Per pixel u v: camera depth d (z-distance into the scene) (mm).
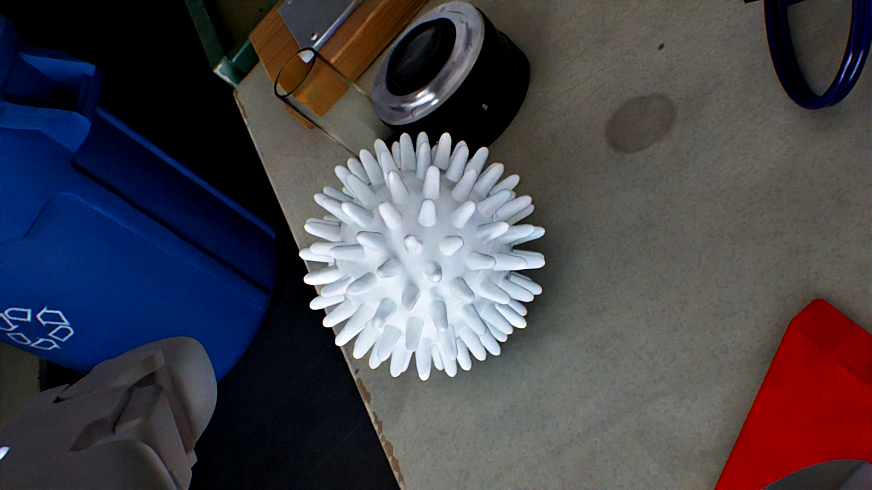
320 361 1839
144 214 1812
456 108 365
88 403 172
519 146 367
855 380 231
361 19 464
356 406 1705
